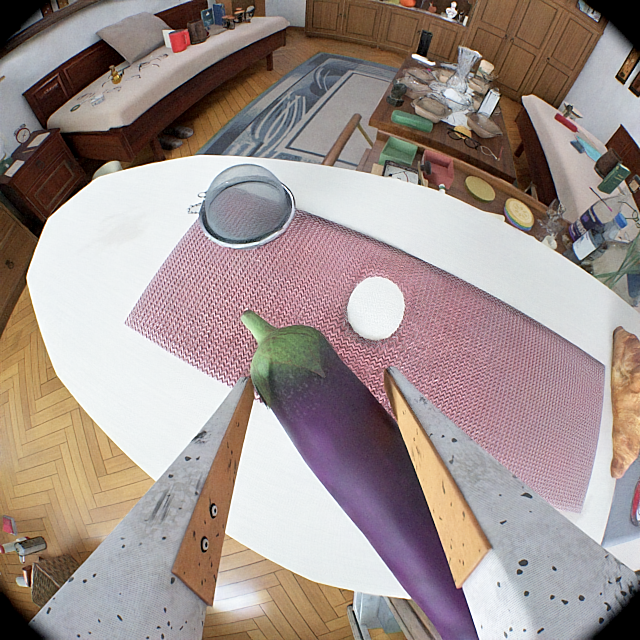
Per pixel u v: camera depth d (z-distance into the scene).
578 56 1.240
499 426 0.175
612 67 0.910
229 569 0.753
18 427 0.826
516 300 0.214
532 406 0.181
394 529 0.074
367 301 0.204
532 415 0.178
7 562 0.515
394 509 0.076
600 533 0.135
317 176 0.247
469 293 0.211
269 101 1.673
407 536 0.073
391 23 1.961
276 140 1.486
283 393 0.091
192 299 0.196
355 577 0.136
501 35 1.560
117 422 0.162
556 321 0.210
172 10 1.198
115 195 0.233
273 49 1.721
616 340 0.193
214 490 0.056
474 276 0.219
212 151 1.436
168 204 0.229
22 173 0.805
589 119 1.447
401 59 2.266
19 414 0.849
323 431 0.086
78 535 0.706
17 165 0.779
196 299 0.197
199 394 0.174
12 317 1.012
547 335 0.203
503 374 0.189
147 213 0.224
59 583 0.458
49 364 0.956
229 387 0.177
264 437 0.168
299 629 0.667
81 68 0.937
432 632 0.249
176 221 0.222
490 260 0.226
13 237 0.895
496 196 0.614
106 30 0.849
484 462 0.052
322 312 0.198
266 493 0.155
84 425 0.887
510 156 0.897
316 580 0.135
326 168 0.252
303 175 0.247
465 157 0.872
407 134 0.890
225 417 0.079
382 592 0.132
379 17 1.932
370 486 0.079
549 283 0.224
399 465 0.082
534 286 0.221
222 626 0.645
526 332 0.203
